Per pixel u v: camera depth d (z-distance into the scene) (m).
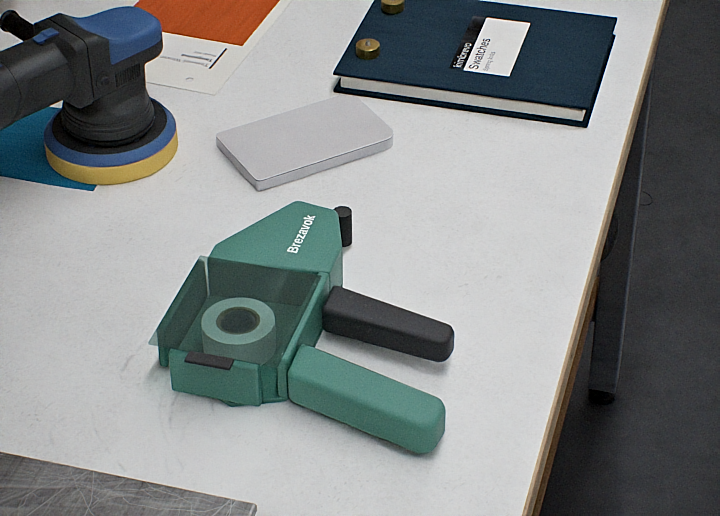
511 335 1.077
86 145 1.223
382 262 1.142
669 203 2.758
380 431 0.984
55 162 1.230
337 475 0.975
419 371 1.049
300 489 0.966
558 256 1.146
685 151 2.885
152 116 1.237
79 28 1.177
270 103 1.313
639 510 2.189
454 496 0.960
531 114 1.290
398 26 1.373
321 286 1.063
